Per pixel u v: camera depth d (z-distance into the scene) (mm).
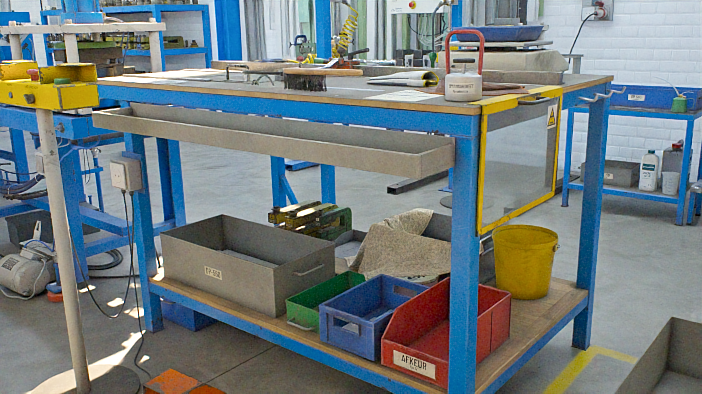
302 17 6056
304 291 2056
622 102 3764
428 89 1722
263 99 1790
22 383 2124
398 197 4261
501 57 1913
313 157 1503
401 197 4260
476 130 1407
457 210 1463
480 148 1420
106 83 2277
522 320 1991
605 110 2050
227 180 4822
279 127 1759
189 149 6052
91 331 2476
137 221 2348
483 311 1908
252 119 1822
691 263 3028
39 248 2914
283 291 2047
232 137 1672
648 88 3811
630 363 2169
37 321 2570
